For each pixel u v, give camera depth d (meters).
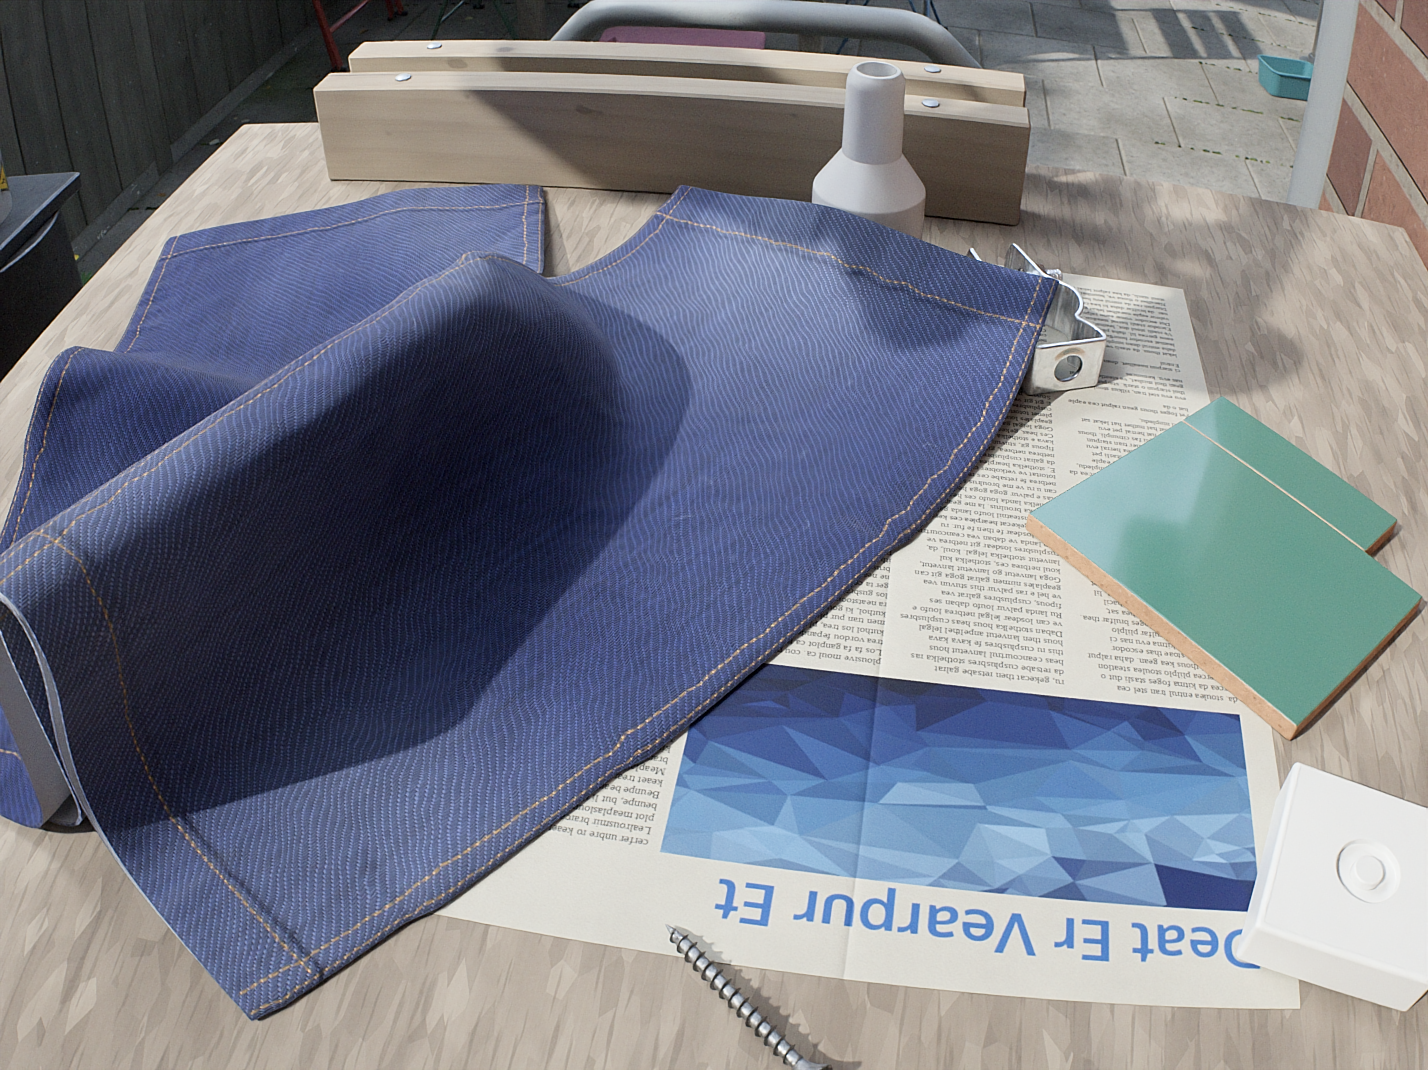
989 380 0.392
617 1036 0.245
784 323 0.427
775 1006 0.250
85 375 0.337
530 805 0.284
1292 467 0.368
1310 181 0.742
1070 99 2.686
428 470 0.330
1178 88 2.785
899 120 0.417
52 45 1.940
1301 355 0.426
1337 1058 0.232
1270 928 0.242
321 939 0.256
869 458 0.375
